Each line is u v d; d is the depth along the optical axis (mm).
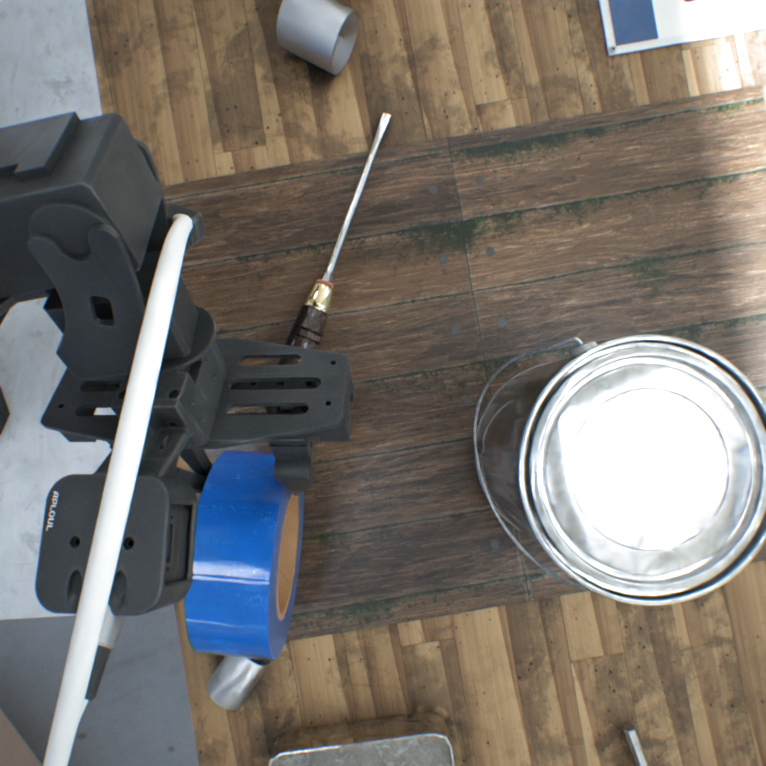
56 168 166
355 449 435
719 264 438
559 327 437
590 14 447
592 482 293
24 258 176
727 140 442
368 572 431
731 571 289
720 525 291
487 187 441
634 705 427
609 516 293
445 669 429
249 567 302
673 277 438
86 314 190
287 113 445
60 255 170
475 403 436
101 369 212
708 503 293
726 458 293
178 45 448
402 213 441
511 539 432
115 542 125
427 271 439
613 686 428
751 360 435
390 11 448
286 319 439
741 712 427
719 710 427
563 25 446
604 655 429
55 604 183
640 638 429
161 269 147
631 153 442
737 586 430
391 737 400
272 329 439
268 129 445
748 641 428
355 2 448
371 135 444
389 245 440
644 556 291
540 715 427
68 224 165
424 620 431
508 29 447
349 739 404
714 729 426
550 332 437
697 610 429
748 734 426
